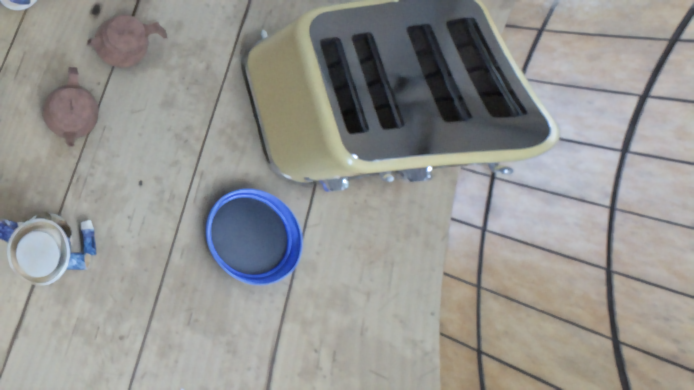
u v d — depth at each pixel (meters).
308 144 0.808
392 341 0.878
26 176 0.950
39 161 0.957
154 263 0.909
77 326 0.885
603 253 1.740
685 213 1.771
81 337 0.881
